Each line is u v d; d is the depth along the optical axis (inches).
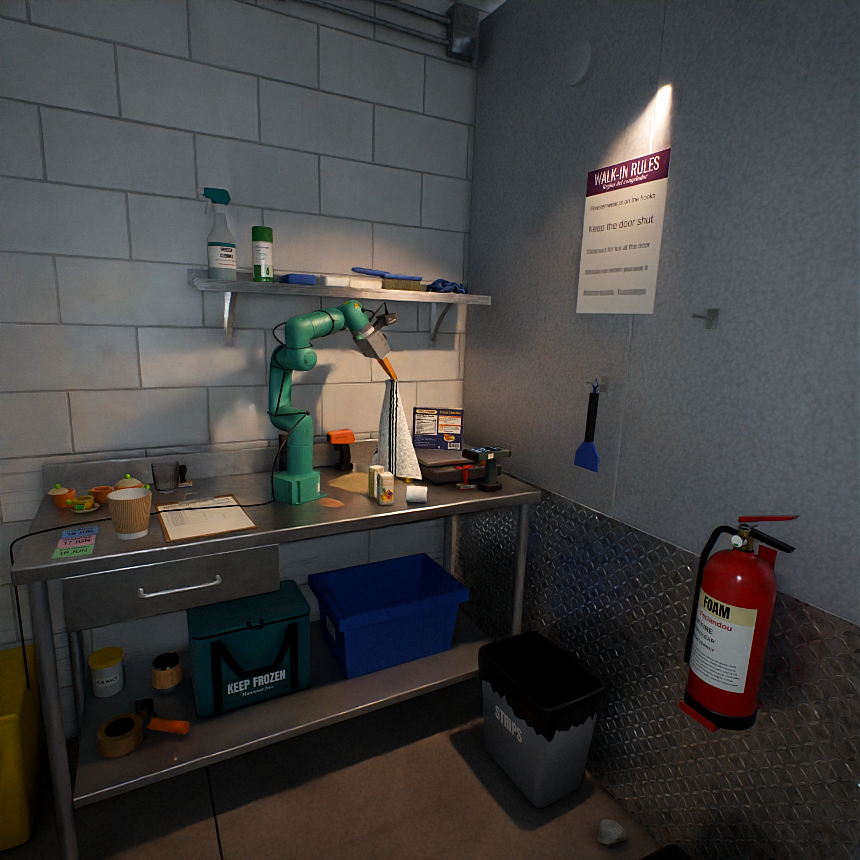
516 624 79.65
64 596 50.65
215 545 55.85
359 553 91.05
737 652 46.61
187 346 72.68
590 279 66.54
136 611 53.91
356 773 71.23
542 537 77.83
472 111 85.37
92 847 60.28
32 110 60.68
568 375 71.17
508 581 85.95
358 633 72.80
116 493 56.21
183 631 79.73
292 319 64.55
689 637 52.20
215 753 61.22
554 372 73.50
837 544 44.74
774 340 48.05
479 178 85.80
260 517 62.18
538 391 76.69
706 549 50.36
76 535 55.42
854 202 42.11
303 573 86.95
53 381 66.42
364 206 80.24
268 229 68.79
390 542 93.49
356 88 76.51
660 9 55.75
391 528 93.05
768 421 48.98
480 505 71.06
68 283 65.25
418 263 86.01
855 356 42.74
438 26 80.27
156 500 66.53
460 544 98.37
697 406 55.08
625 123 60.53
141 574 53.46
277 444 80.96
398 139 80.70
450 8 79.65
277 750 74.53
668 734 60.77
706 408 54.23
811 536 46.45
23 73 59.73
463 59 82.49
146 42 64.32
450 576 82.93
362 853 60.66
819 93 43.70
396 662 77.58
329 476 78.87
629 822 65.56
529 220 75.92
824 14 43.03
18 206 61.70
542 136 72.46
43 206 62.75
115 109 64.16
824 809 46.86
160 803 65.93
